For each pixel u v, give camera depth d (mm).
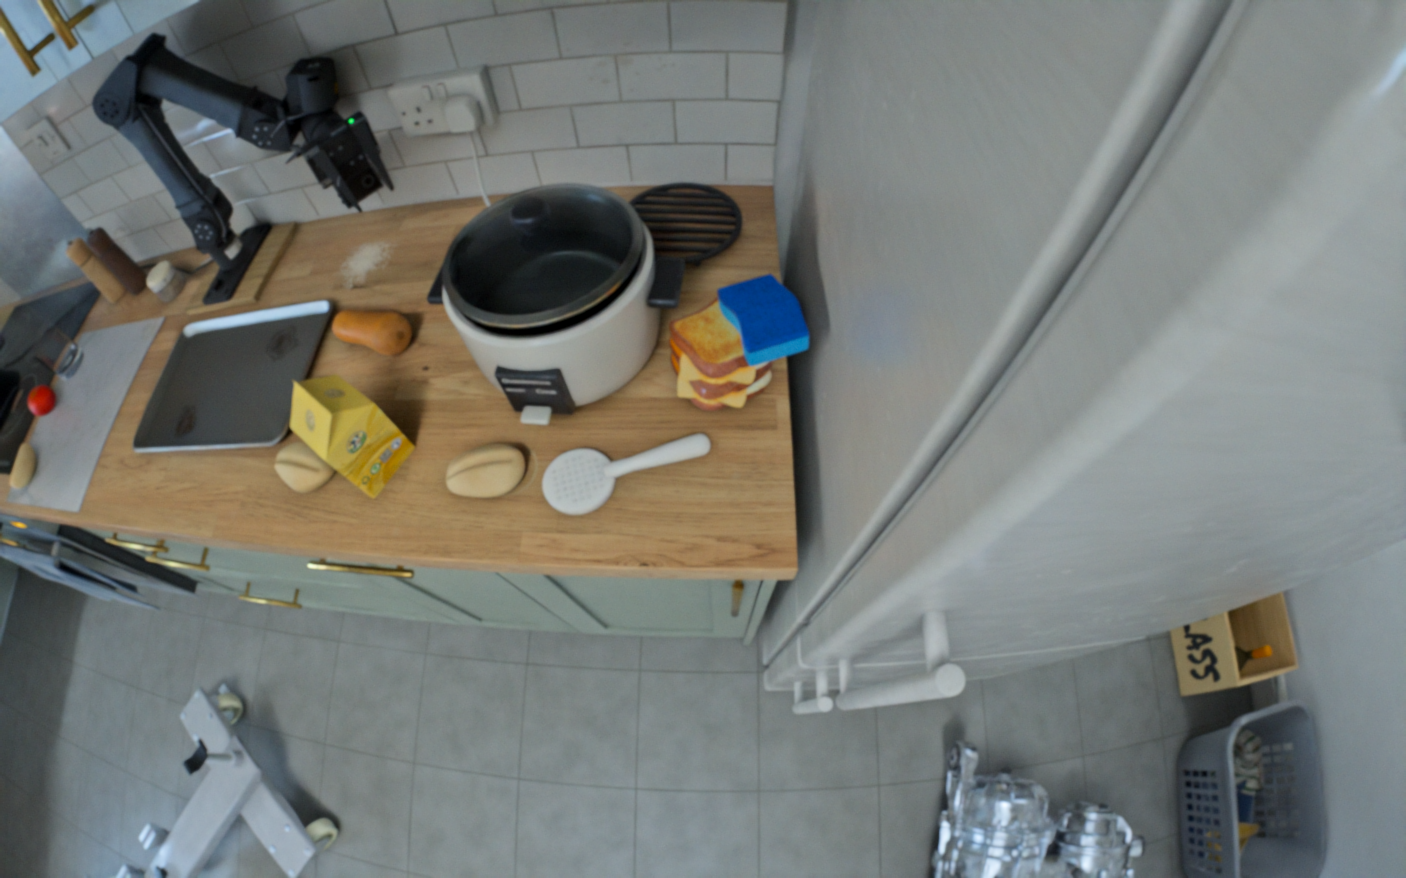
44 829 896
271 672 1294
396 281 745
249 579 995
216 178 705
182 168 550
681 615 1049
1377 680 827
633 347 597
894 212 330
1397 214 58
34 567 727
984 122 198
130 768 1086
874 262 382
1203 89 86
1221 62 78
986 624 447
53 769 1012
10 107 239
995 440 209
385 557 564
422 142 729
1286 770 1053
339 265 767
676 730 1294
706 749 1273
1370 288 76
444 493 593
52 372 685
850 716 1310
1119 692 1307
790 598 846
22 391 665
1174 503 194
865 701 515
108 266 692
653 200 789
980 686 1336
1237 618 1343
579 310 506
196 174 599
